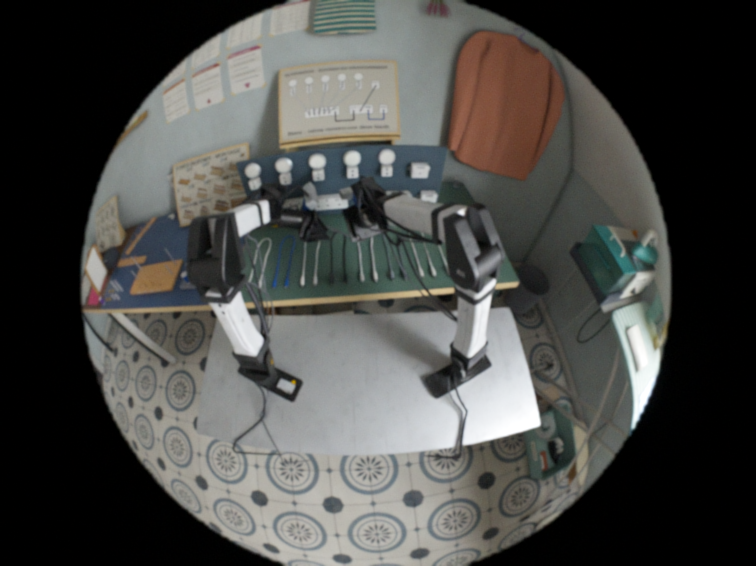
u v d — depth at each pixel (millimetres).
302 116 757
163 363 1296
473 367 592
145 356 1300
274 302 757
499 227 1496
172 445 962
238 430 541
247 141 908
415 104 875
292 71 668
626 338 503
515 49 556
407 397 623
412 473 1032
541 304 1597
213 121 783
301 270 825
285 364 669
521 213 1406
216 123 795
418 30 590
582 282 1178
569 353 1287
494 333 734
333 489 971
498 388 627
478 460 1052
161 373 1249
